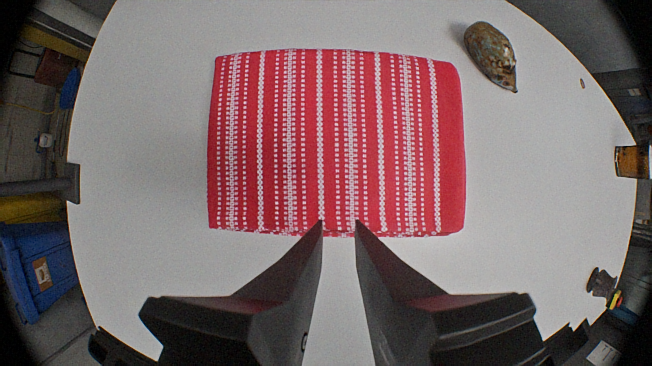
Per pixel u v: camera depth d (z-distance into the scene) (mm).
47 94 795
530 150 217
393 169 208
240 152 206
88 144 217
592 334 253
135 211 221
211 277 224
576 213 221
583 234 223
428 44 211
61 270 593
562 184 219
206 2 208
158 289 226
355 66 199
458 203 198
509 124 215
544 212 221
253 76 202
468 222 221
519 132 216
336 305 225
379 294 70
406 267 72
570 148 216
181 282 225
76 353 314
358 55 197
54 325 324
